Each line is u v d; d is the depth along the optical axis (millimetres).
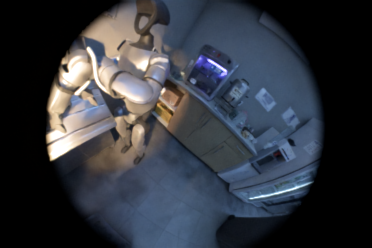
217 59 635
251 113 1014
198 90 898
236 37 633
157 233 400
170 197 743
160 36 653
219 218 723
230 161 991
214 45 827
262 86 772
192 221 609
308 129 445
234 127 846
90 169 466
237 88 724
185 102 955
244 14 401
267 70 642
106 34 280
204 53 659
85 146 369
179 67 1253
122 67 218
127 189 581
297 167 409
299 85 451
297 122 611
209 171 1297
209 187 1064
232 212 846
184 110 1013
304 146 431
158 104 1313
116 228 280
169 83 1200
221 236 461
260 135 989
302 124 565
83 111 182
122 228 305
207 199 901
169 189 809
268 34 406
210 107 819
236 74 896
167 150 1195
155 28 527
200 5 485
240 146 829
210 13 565
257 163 903
